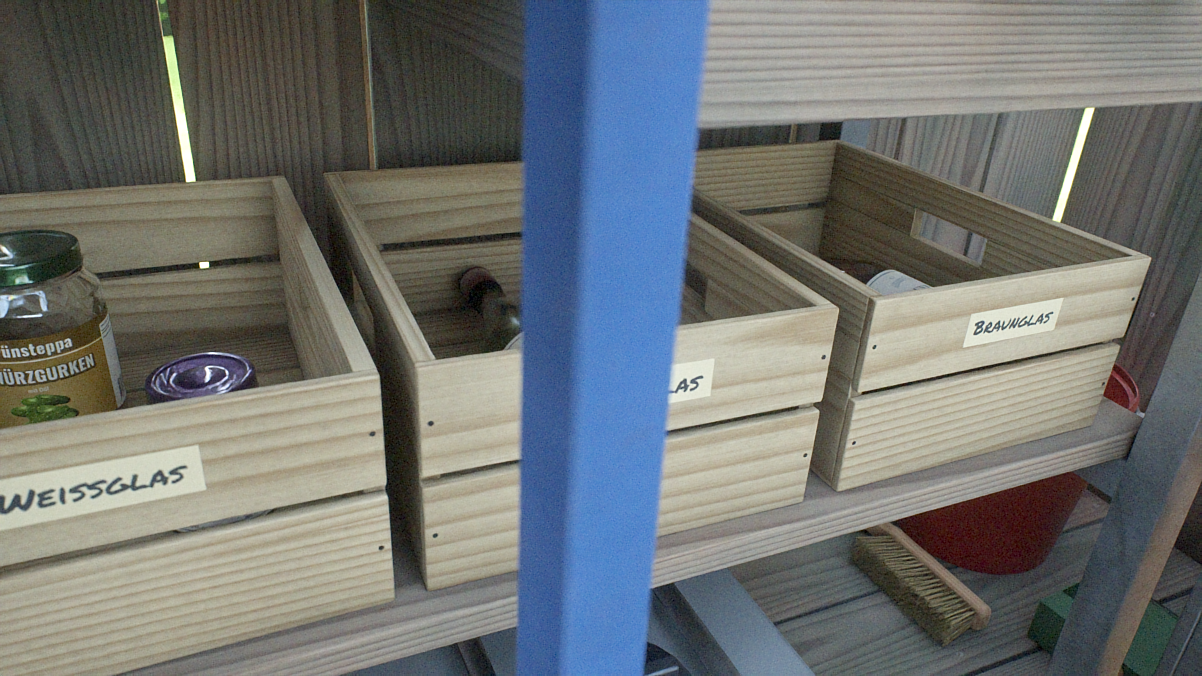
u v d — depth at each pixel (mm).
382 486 478
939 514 1164
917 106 417
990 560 1159
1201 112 1139
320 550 470
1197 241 1162
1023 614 1108
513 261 848
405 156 900
